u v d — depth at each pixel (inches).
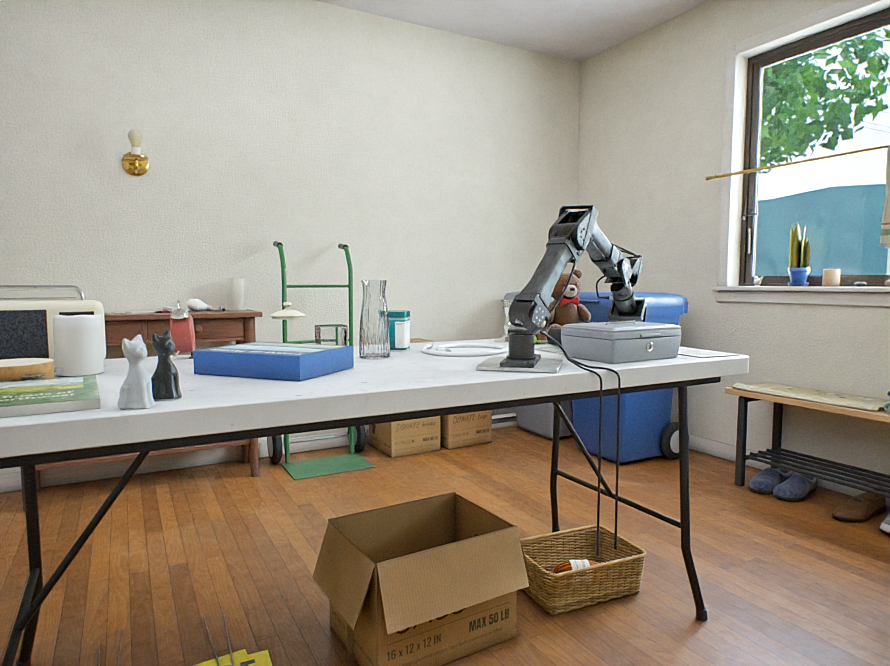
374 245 135.21
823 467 100.75
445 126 141.70
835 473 98.99
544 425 140.45
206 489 106.35
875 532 88.20
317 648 60.04
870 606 67.96
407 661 55.15
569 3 126.12
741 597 69.88
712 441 127.52
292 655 58.90
